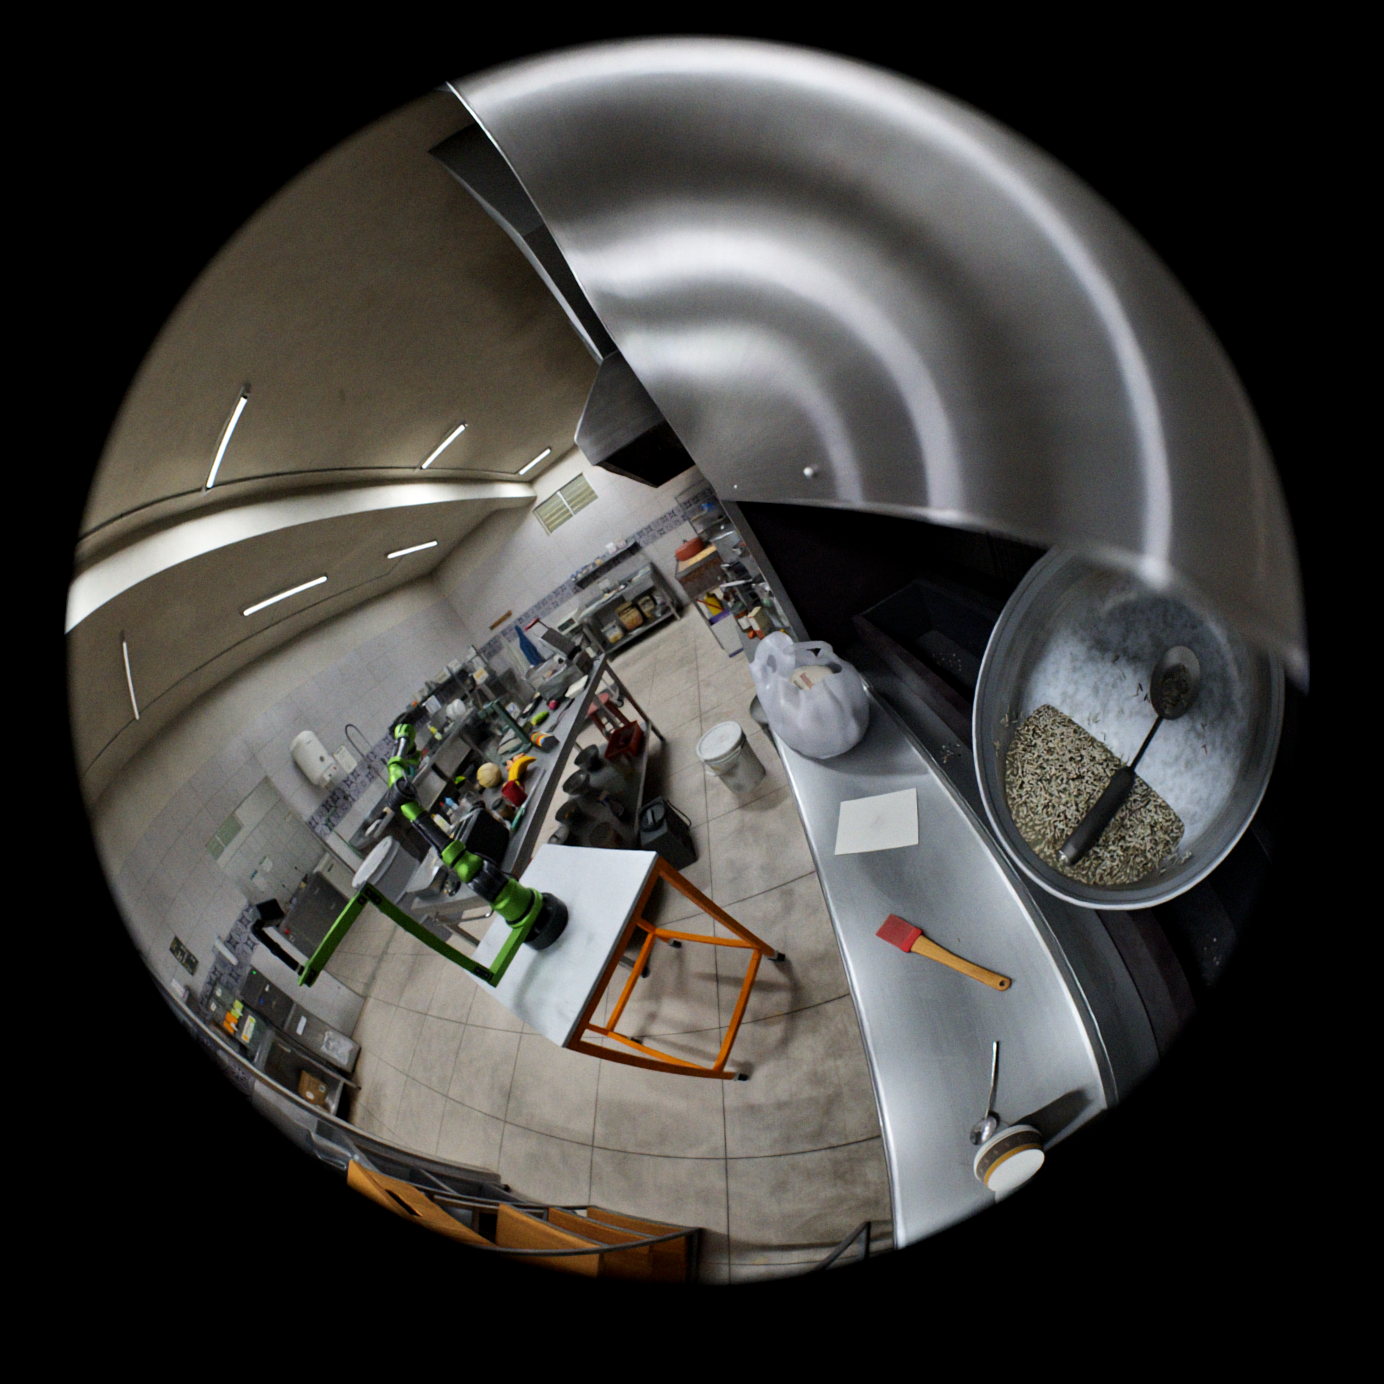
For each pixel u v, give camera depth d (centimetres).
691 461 499.6
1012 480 5.9
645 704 408.3
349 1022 141.1
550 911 82.3
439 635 587.7
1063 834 21.2
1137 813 15.6
